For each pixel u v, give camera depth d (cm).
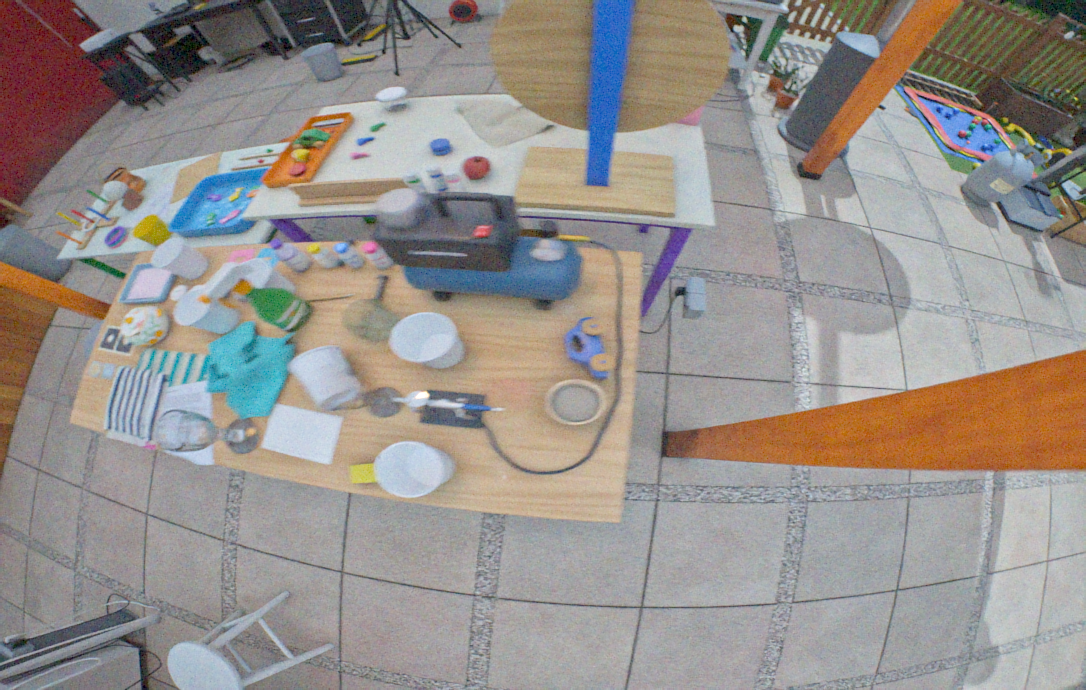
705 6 37.4
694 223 81.7
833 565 122.1
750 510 130.2
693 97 56.7
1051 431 17.6
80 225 104.7
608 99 55.8
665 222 82.5
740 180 179.3
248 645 106.7
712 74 50.7
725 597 119.5
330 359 59.4
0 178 171.2
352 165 88.2
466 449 62.2
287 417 63.1
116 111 237.8
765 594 119.4
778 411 142.0
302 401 64.3
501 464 61.6
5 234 130.2
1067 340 154.1
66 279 164.6
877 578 119.2
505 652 112.4
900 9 94.8
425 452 61.1
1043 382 18.8
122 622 97.6
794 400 143.6
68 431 133.0
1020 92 203.9
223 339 67.6
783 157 187.0
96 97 221.5
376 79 215.5
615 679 108.7
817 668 107.1
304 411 63.6
